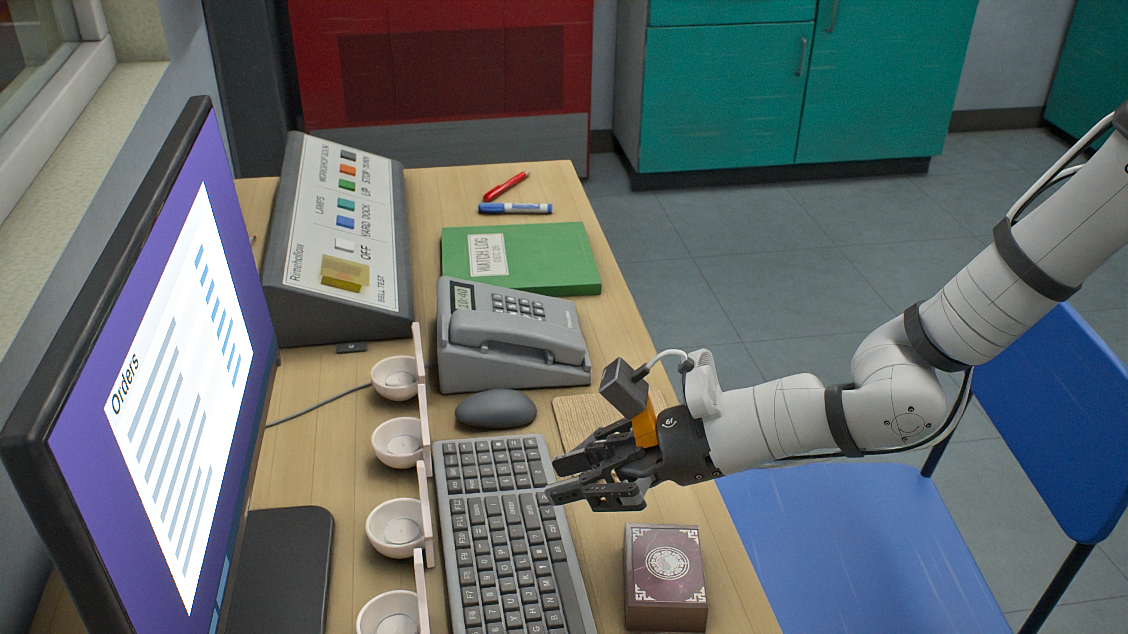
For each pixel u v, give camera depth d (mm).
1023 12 3804
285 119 3329
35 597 958
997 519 2096
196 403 775
